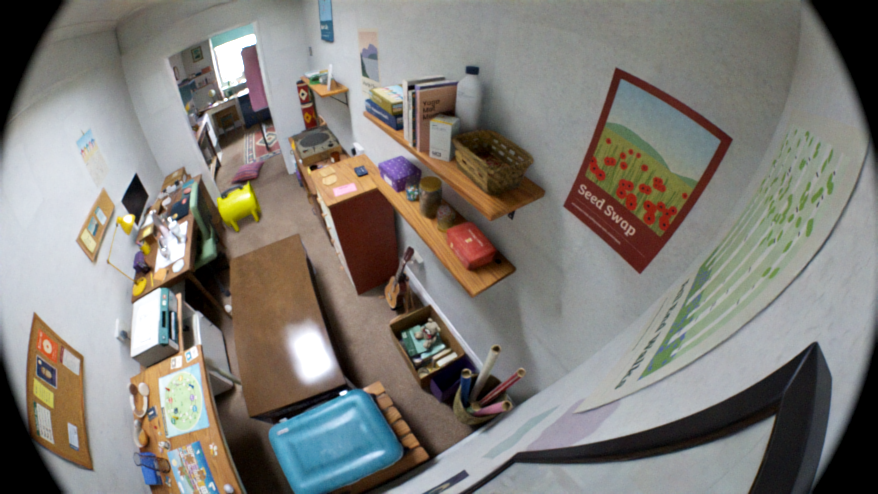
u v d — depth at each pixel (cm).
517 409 117.2
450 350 164.1
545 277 84.2
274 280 164.7
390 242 192.9
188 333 134.3
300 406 124.2
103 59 63.7
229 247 238.9
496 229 96.9
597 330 71.5
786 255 7.1
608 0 30.8
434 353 171.7
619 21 32.0
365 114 103.1
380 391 126.2
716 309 15.0
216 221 224.0
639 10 27.3
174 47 135.7
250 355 128.9
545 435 32.2
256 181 316.7
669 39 26.3
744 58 15.7
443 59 79.1
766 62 12.1
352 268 187.5
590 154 53.5
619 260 57.6
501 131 74.4
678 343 18.6
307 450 86.1
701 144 30.9
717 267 21.7
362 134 178.1
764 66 12.9
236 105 401.0
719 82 22.5
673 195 40.0
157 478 45.8
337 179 158.9
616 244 56.3
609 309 65.2
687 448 5.3
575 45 42.9
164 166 206.1
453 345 171.5
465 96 68.1
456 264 95.8
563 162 61.3
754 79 16.0
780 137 13.8
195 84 310.5
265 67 218.5
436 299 184.7
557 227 71.9
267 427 136.2
